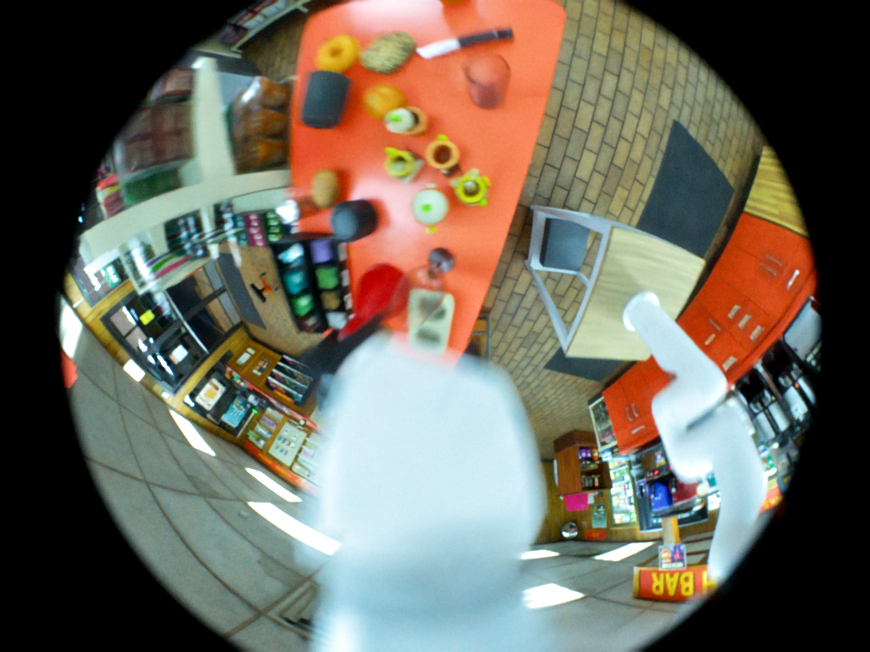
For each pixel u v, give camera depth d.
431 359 0.105
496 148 0.248
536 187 0.844
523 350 1.696
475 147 0.255
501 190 0.303
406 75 0.159
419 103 0.204
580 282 1.149
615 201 0.724
